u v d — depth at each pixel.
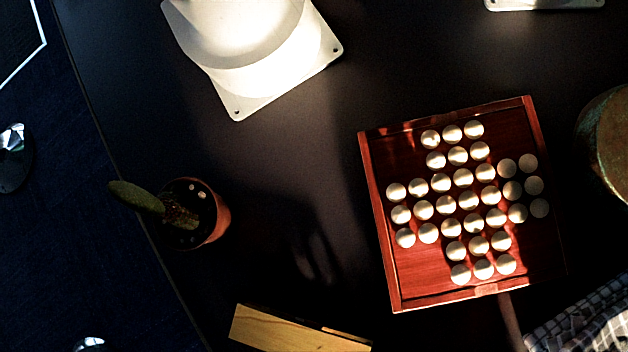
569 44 0.370
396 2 0.415
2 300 1.509
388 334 0.359
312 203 0.395
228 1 0.296
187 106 0.442
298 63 0.389
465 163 0.346
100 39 0.488
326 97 0.411
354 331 0.365
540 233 0.322
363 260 0.375
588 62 0.363
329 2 0.430
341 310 0.371
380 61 0.407
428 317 0.354
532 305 0.337
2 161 1.567
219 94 0.429
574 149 0.342
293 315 0.371
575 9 0.375
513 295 0.342
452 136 0.338
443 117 0.360
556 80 0.367
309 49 0.392
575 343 0.262
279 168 0.407
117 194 0.271
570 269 0.311
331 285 0.377
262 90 0.402
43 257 1.495
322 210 0.391
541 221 0.324
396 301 0.336
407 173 0.355
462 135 0.351
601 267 0.329
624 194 0.296
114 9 0.492
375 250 0.375
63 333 1.418
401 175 0.355
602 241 0.333
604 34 0.364
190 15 0.310
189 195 0.362
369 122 0.398
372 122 0.397
